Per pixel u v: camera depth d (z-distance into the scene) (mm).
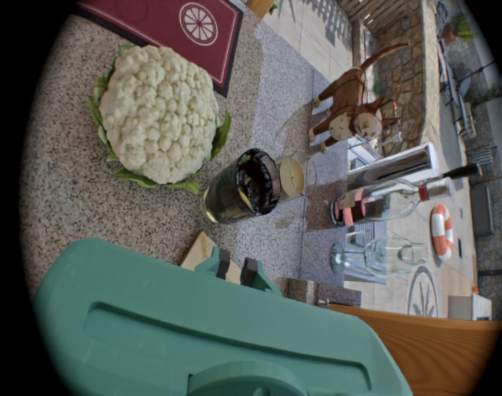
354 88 549
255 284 174
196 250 389
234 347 102
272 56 584
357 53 2725
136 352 80
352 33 2895
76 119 312
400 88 2623
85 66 325
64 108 302
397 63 2713
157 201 374
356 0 2637
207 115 340
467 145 7350
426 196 452
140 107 275
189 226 401
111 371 67
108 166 335
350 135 564
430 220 3757
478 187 6813
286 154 568
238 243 455
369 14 2786
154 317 93
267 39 582
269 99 557
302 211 576
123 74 273
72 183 301
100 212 321
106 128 288
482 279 6183
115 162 342
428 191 446
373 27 2920
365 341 140
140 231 352
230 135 477
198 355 91
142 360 76
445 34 6825
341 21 2761
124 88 262
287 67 614
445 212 3745
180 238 389
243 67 521
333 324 143
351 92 549
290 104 601
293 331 123
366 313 387
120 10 362
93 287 89
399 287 2740
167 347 88
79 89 317
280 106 577
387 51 526
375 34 2989
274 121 558
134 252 120
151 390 69
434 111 2410
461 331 260
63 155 297
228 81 487
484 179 6678
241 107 503
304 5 2312
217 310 112
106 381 64
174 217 388
